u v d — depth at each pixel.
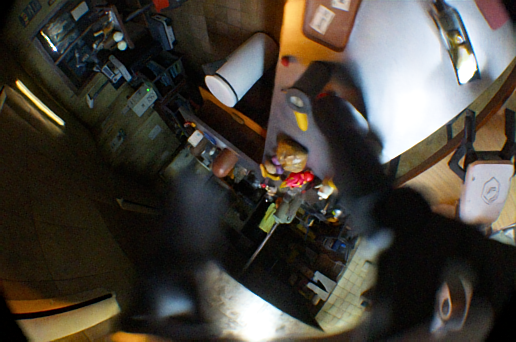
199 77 2.991
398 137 0.338
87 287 0.520
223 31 1.682
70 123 1.826
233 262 2.017
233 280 1.115
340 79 0.351
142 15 1.193
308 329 0.961
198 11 1.588
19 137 0.452
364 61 0.275
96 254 0.833
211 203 0.081
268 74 1.854
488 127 0.115
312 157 0.709
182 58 2.789
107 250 0.993
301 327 0.971
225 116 1.745
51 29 0.803
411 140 0.311
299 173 0.848
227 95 1.305
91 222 1.053
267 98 1.840
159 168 3.788
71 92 1.803
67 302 0.286
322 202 1.852
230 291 1.083
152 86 2.463
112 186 2.032
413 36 0.163
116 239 1.233
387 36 0.202
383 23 0.189
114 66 1.898
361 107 0.366
